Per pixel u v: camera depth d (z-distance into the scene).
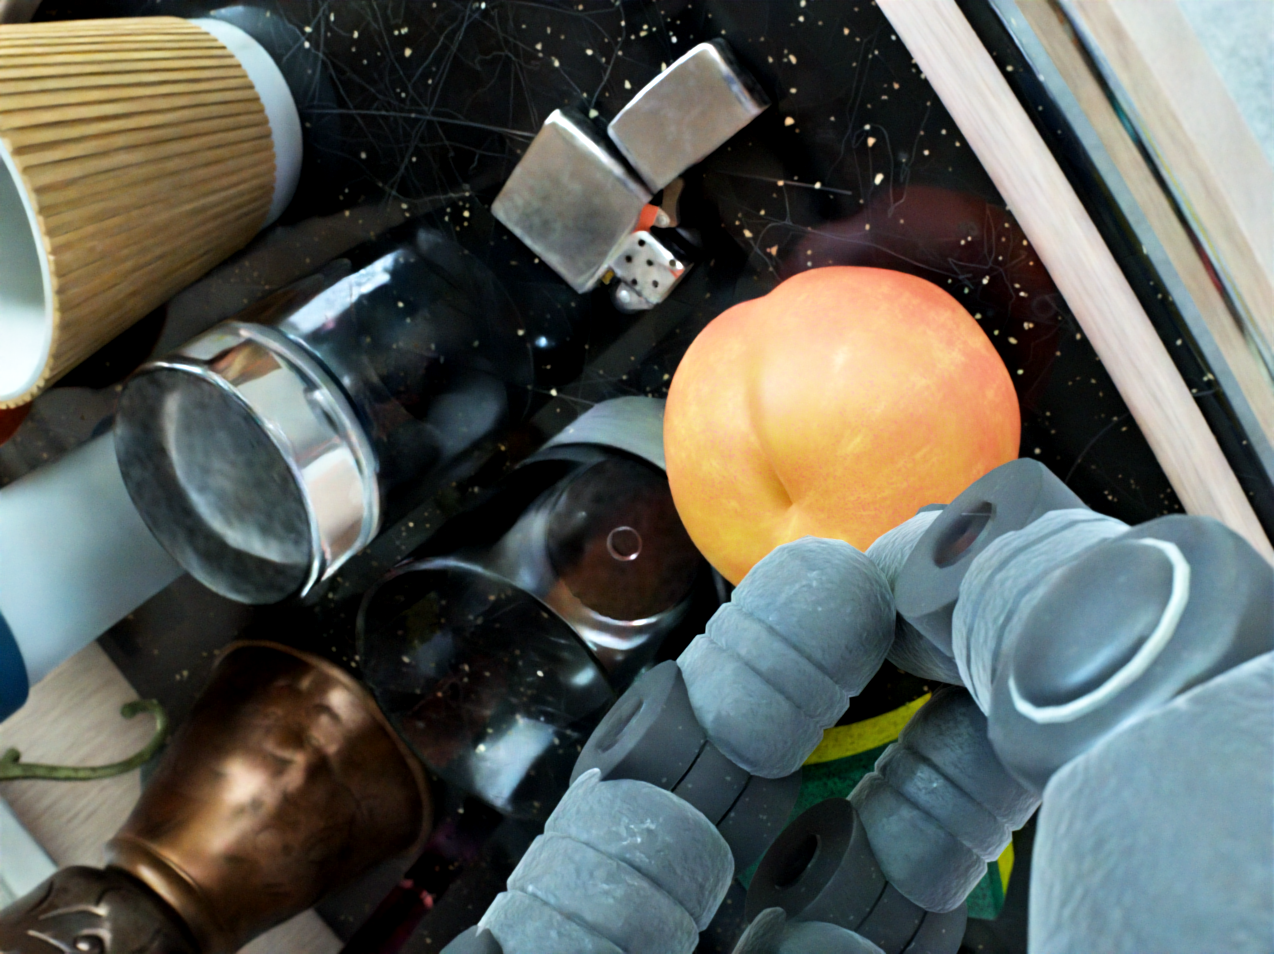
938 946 0.137
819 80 0.264
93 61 0.273
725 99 0.263
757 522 0.241
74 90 0.263
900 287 0.242
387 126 0.326
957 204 0.263
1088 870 0.069
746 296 0.300
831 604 0.135
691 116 0.269
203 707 0.457
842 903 0.135
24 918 0.364
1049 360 0.270
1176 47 0.681
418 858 0.510
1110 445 0.273
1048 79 0.247
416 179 0.331
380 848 0.464
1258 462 0.260
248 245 0.375
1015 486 0.128
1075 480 0.282
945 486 0.228
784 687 0.133
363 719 0.454
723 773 0.133
